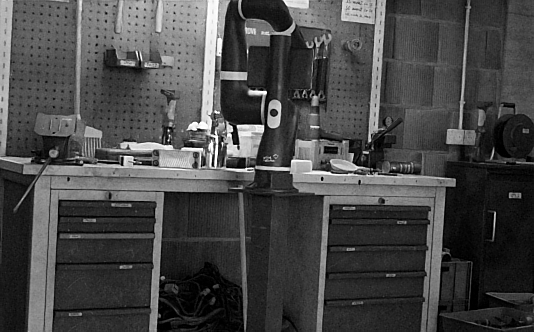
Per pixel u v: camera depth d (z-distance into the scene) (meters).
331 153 4.713
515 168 5.242
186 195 4.734
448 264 5.047
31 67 4.286
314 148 4.658
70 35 4.361
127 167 3.829
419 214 4.530
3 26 4.205
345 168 4.573
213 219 4.812
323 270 4.293
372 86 5.150
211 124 4.724
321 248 4.280
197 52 4.664
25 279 3.795
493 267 5.258
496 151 5.476
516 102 5.685
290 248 4.523
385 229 4.443
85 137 4.314
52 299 3.712
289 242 4.534
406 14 5.295
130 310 3.844
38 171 3.631
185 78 4.642
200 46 4.719
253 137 4.500
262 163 3.620
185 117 4.655
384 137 4.905
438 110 5.442
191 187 3.958
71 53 4.368
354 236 4.363
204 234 4.794
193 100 4.670
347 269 4.356
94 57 4.421
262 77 3.686
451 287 5.066
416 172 4.814
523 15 5.668
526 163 5.417
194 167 3.994
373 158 4.962
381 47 5.159
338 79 5.056
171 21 4.589
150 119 4.570
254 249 3.668
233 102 3.714
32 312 3.674
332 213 4.299
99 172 3.745
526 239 5.360
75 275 3.752
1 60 4.210
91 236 3.748
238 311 4.235
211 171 3.973
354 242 4.365
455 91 5.490
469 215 5.274
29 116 4.296
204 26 4.673
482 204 5.182
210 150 4.070
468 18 5.472
